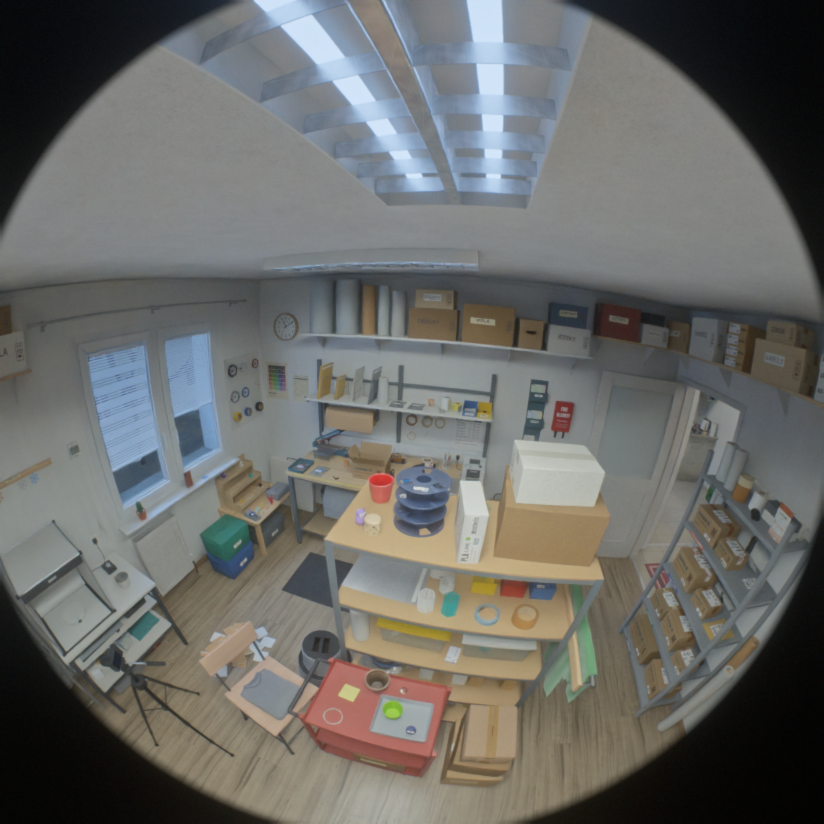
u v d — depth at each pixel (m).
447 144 0.330
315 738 1.011
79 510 1.459
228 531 2.625
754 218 0.305
